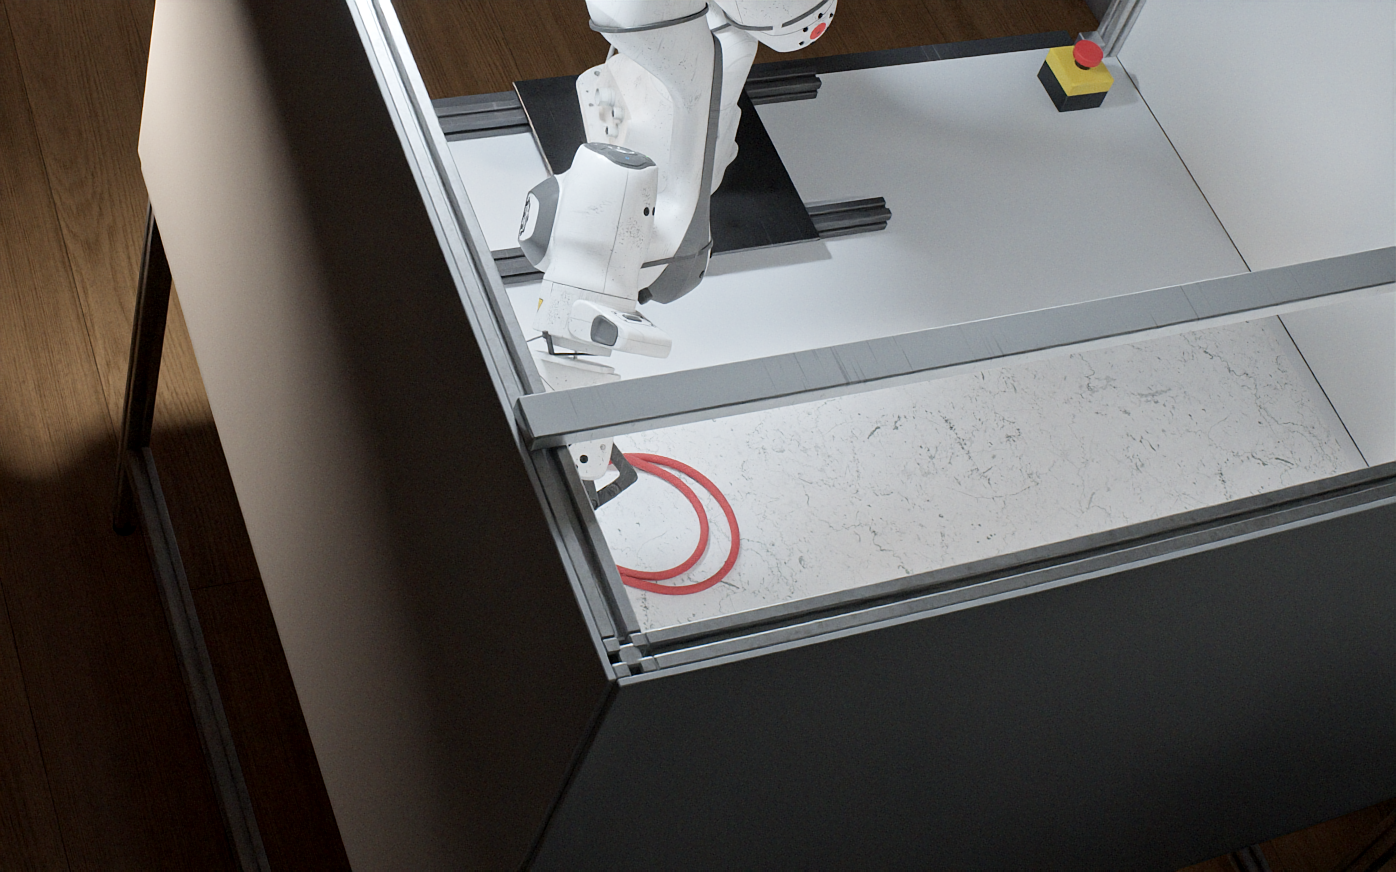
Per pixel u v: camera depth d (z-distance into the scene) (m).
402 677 1.883
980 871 2.029
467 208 1.701
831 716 1.610
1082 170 2.934
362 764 2.032
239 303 2.265
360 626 1.985
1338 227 2.702
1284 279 1.795
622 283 2.070
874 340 1.669
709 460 2.508
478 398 1.629
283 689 3.067
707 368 1.622
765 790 1.681
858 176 2.847
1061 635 1.642
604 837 1.649
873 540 2.477
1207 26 2.904
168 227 2.536
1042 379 2.679
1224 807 2.154
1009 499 2.550
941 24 4.240
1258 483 2.634
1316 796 2.250
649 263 2.157
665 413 1.588
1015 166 2.914
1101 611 1.633
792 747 1.632
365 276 1.854
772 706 1.560
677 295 2.180
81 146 3.641
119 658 3.048
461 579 1.710
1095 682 1.745
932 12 4.257
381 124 1.772
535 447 1.562
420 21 3.977
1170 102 2.996
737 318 2.654
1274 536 1.641
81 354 3.372
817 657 1.520
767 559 2.434
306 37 1.941
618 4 2.107
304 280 2.029
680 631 1.490
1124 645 1.704
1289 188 2.782
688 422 1.603
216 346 2.380
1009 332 1.700
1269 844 3.179
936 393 2.634
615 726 1.499
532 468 1.555
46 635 3.049
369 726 1.995
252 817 2.700
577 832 1.624
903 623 1.526
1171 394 2.702
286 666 3.091
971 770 1.803
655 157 2.672
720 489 2.485
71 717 2.975
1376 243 2.639
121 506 3.120
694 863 1.755
